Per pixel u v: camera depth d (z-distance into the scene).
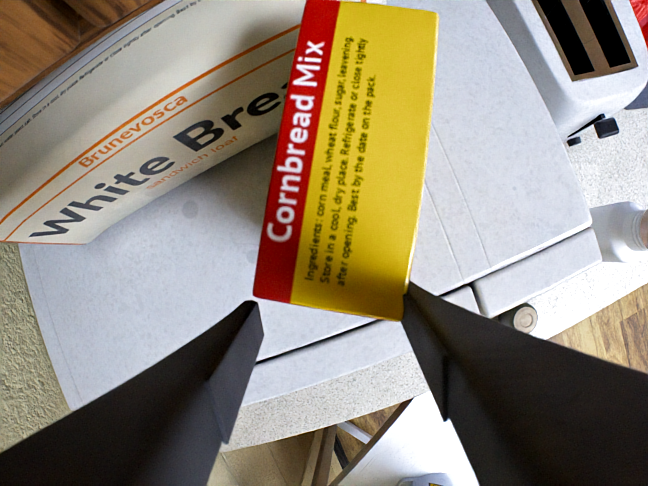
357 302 0.103
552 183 0.238
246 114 0.199
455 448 0.625
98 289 0.274
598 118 0.361
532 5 0.336
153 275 0.268
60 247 0.280
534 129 0.241
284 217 0.106
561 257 0.238
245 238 0.261
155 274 0.268
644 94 0.491
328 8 0.106
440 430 0.629
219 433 0.066
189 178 0.252
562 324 0.503
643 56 0.321
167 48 0.147
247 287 0.260
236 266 0.261
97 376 0.273
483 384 0.050
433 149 0.249
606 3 0.325
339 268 0.103
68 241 0.237
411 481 0.621
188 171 0.237
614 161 0.498
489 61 0.246
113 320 0.272
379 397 0.531
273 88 0.186
